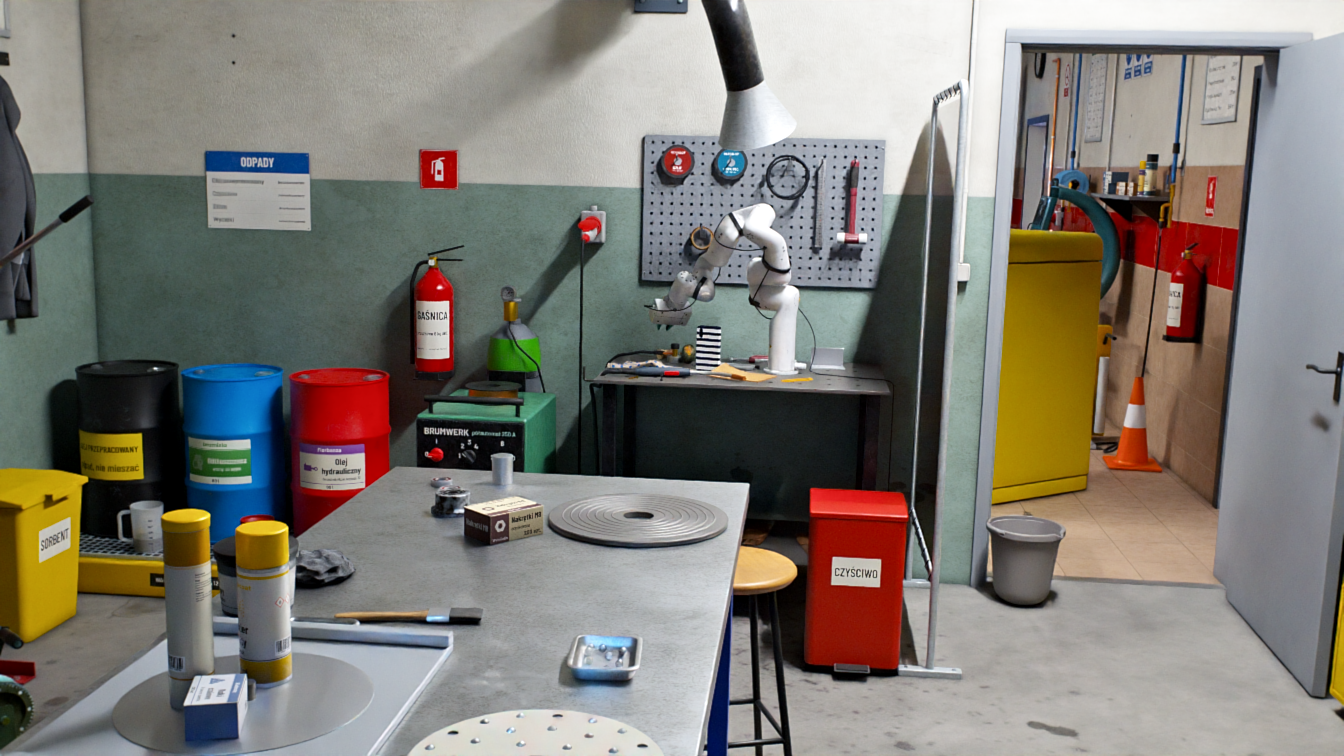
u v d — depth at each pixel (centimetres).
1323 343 401.1
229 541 194.6
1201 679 410.5
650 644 184.9
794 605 470.8
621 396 501.4
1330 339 395.4
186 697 155.8
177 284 512.7
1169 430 709.3
